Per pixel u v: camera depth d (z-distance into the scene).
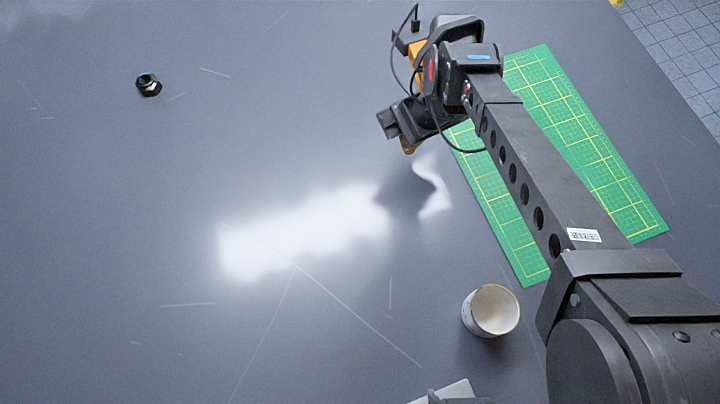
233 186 0.823
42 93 0.888
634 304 0.187
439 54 0.517
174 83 0.904
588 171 0.849
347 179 0.834
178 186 0.820
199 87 0.902
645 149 0.873
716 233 0.811
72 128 0.860
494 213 0.812
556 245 0.287
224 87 0.904
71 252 0.770
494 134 0.412
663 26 2.155
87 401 0.684
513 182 0.347
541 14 0.996
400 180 0.836
